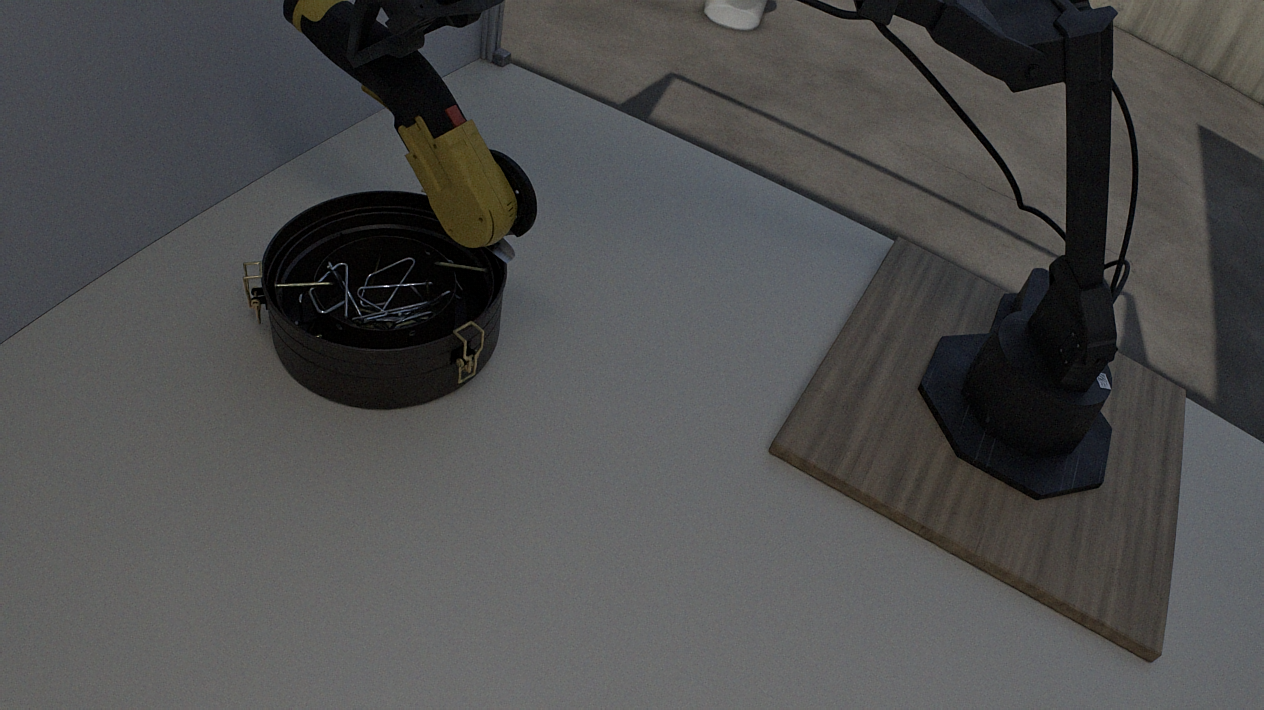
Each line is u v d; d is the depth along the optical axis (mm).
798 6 3404
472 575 619
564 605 616
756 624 632
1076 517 739
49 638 513
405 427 701
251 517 615
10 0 532
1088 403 726
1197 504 802
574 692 571
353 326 693
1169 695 637
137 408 660
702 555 667
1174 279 2498
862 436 762
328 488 647
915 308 907
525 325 808
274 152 893
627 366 794
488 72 1130
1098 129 567
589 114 1095
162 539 586
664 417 759
